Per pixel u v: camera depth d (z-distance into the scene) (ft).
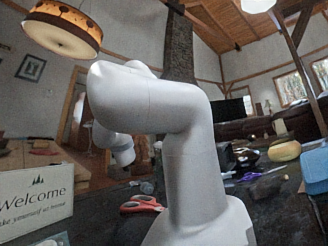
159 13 17.245
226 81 22.641
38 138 2.229
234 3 20.321
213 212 0.260
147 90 0.453
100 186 2.793
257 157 1.229
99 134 0.688
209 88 18.879
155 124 0.406
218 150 0.852
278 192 0.589
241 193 0.651
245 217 0.259
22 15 3.959
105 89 0.356
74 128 7.916
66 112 4.288
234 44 23.856
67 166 0.384
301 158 0.485
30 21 2.071
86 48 3.560
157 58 13.783
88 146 7.307
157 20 16.399
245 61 23.399
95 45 3.737
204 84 18.433
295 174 0.785
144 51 12.684
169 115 0.459
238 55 24.542
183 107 0.524
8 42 2.958
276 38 23.439
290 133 4.208
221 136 5.784
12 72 2.727
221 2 20.772
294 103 15.345
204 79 19.016
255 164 1.219
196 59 19.782
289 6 8.916
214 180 0.369
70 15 2.980
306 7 8.376
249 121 5.860
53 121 3.461
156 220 0.224
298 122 5.161
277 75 20.036
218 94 19.870
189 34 19.150
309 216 0.317
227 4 20.985
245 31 23.798
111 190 0.527
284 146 1.236
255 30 23.825
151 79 0.531
